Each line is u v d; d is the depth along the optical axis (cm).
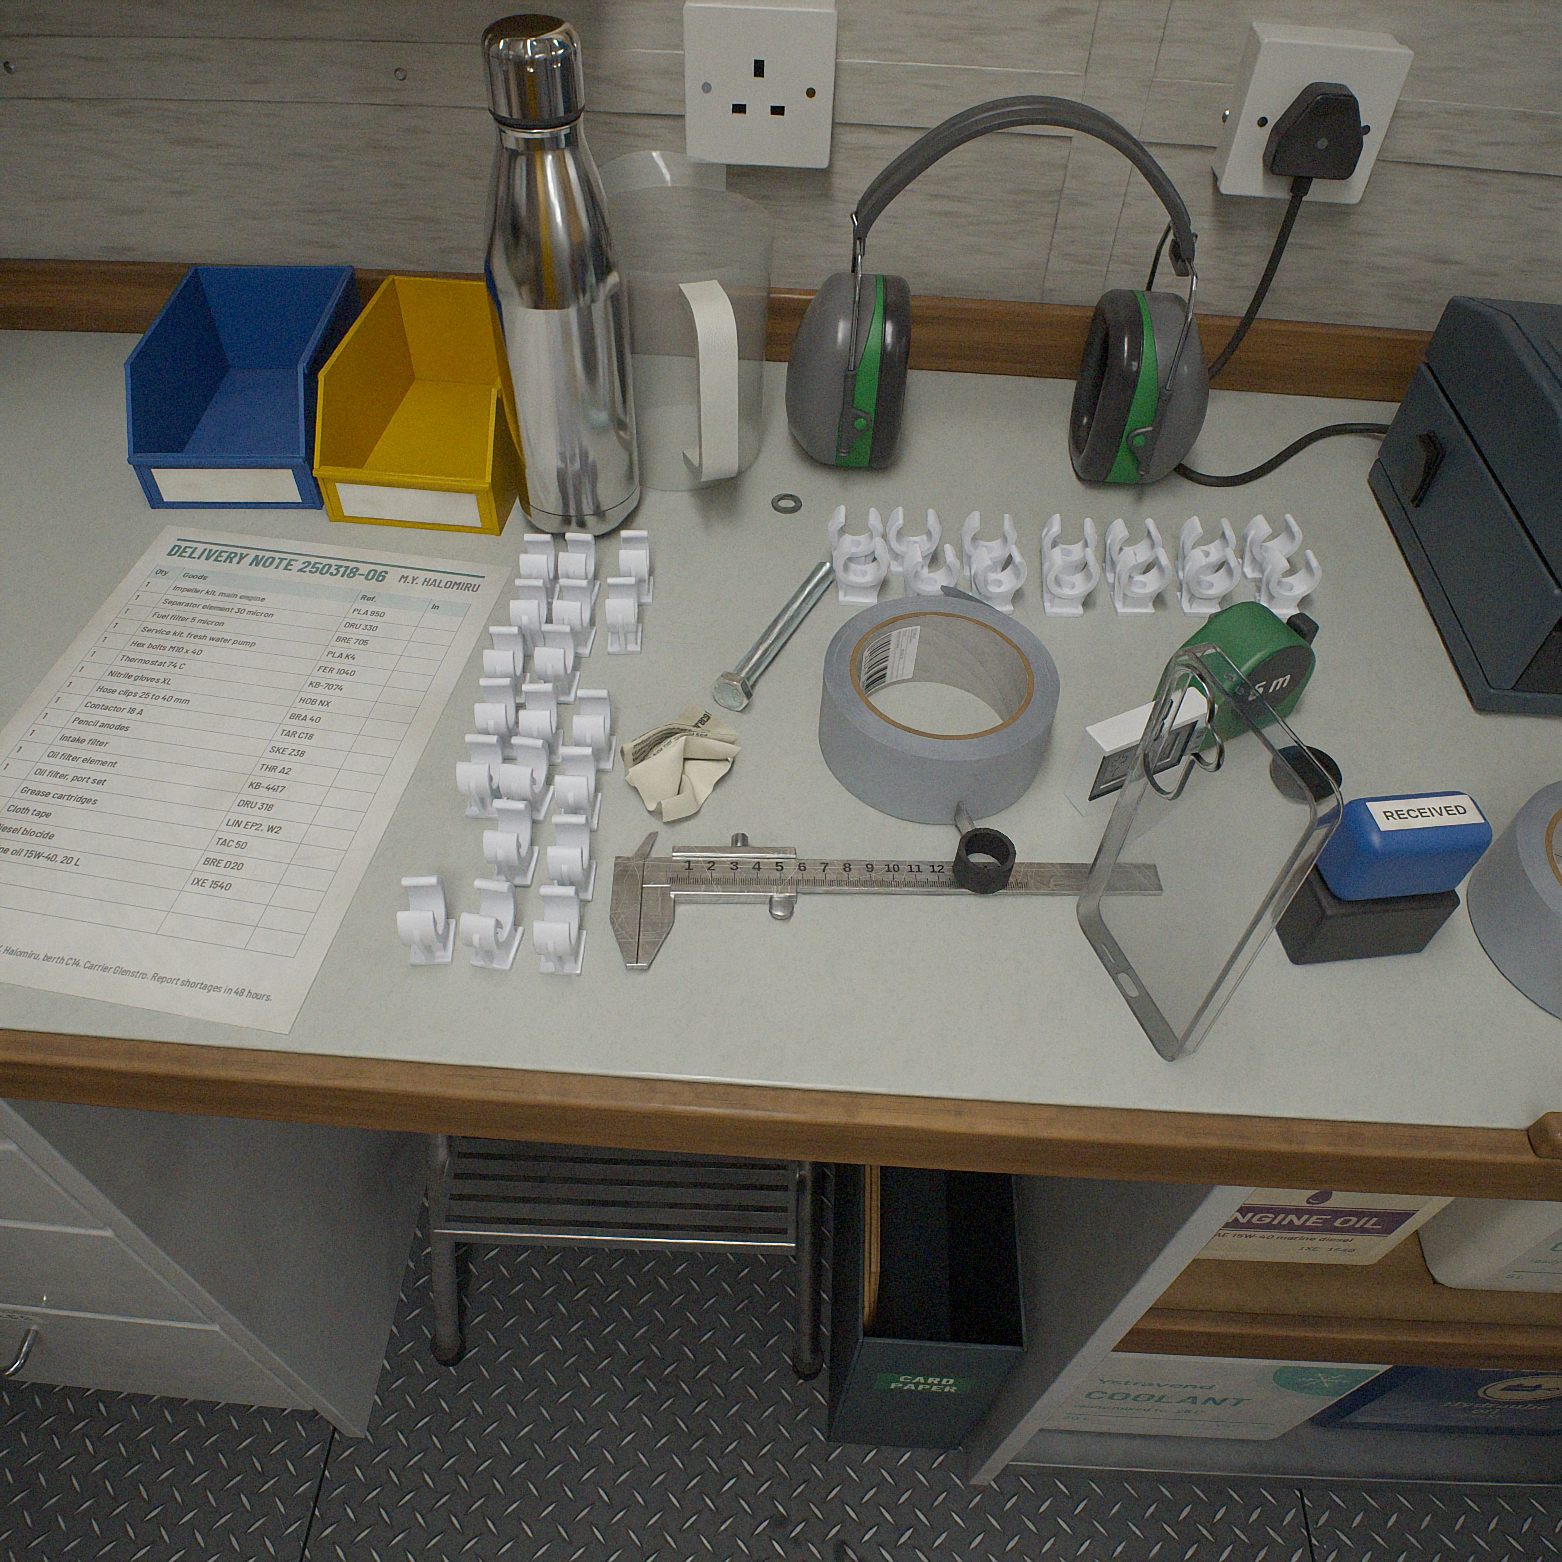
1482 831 44.7
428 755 56.5
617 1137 47.2
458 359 76.2
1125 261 76.2
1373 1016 48.5
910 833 54.2
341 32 68.3
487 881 47.4
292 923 50.0
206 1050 46.1
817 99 66.6
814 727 58.4
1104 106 68.7
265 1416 115.7
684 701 59.4
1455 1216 77.7
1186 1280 80.7
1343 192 68.5
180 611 62.7
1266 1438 114.7
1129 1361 96.2
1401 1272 81.3
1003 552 64.7
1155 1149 45.2
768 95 66.6
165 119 72.5
